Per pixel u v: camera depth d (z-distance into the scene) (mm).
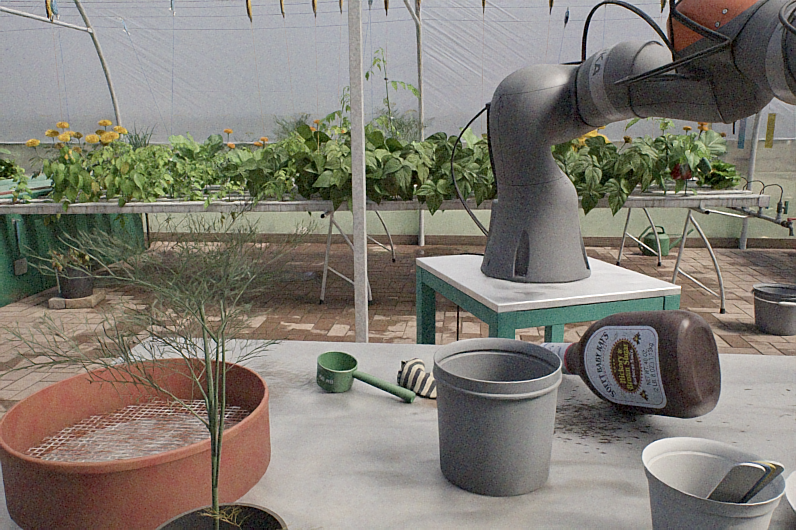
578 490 601
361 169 2706
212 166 4621
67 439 700
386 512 569
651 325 696
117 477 524
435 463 650
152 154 4442
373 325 3899
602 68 1154
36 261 4705
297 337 3697
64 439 697
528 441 580
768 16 852
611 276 1411
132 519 533
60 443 662
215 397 363
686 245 6205
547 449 602
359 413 763
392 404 786
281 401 798
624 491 599
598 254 5957
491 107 1368
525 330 3790
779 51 819
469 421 580
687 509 455
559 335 1749
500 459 580
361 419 747
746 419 743
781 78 828
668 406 684
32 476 531
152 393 751
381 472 634
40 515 537
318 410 772
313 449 680
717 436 703
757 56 857
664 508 472
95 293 4443
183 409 762
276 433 715
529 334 3718
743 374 873
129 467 523
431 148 4100
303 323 3966
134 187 4111
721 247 6174
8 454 541
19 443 633
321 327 3874
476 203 3927
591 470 635
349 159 3817
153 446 690
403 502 584
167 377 751
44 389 668
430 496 593
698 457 523
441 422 613
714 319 3976
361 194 2728
